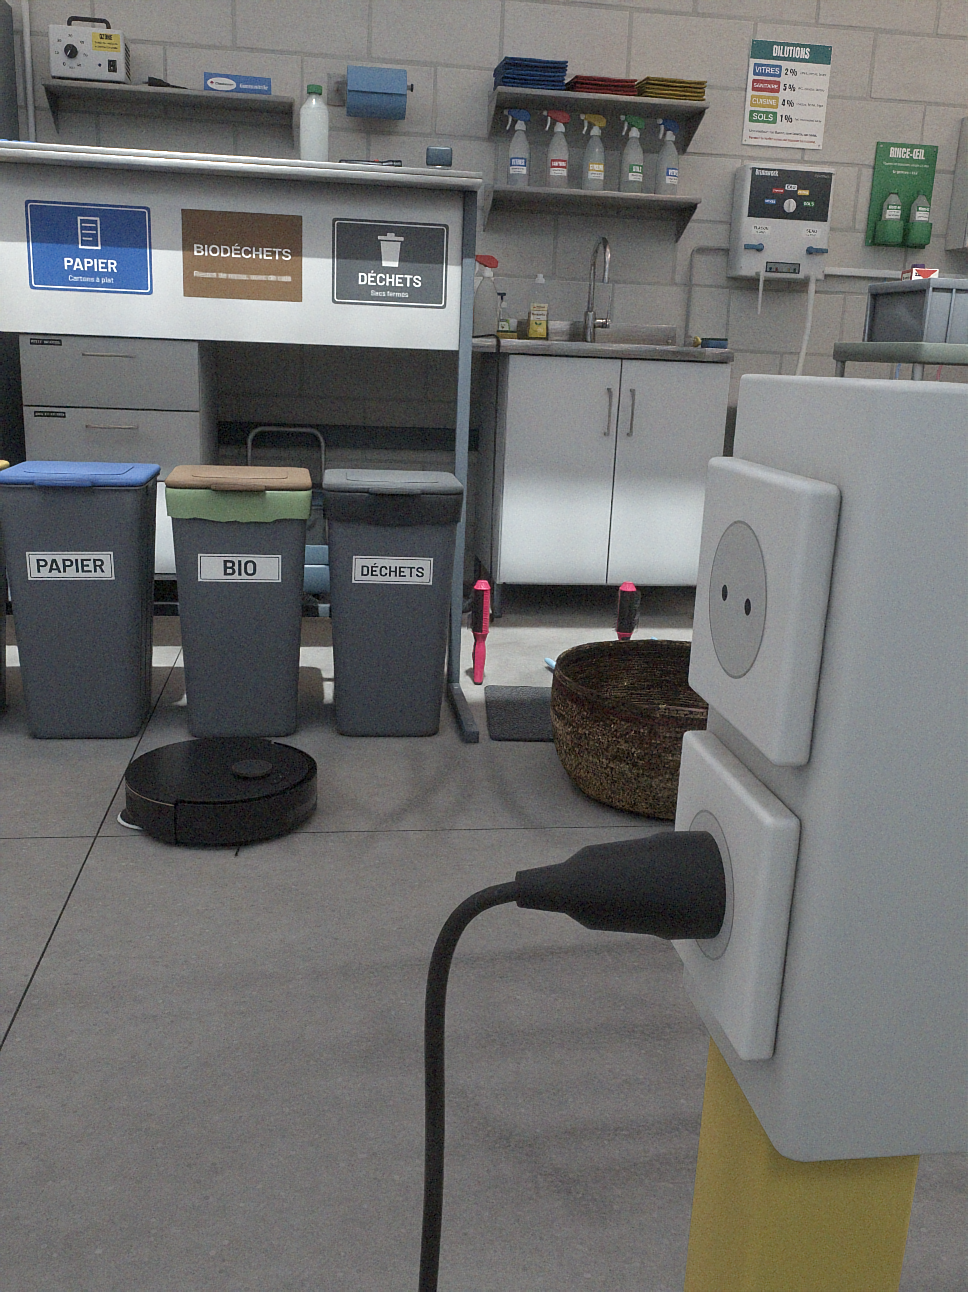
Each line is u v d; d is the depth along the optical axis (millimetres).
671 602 4133
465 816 2162
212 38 3754
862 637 314
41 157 2409
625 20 3917
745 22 3972
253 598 2442
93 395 3386
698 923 372
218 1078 1366
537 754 2512
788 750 333
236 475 2448
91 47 3557
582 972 1634
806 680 328
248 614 2451
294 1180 1205
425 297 2675
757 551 345
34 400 3366
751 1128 394
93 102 3754
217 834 1960
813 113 4076
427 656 2534
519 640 3497
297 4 3763
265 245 2597
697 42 3967
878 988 343
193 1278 1074
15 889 1806
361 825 2102
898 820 329
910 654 316
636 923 373
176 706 2734
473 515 4285
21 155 2402
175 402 3423
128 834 2022
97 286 2570
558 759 2487
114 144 3795
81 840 1991
